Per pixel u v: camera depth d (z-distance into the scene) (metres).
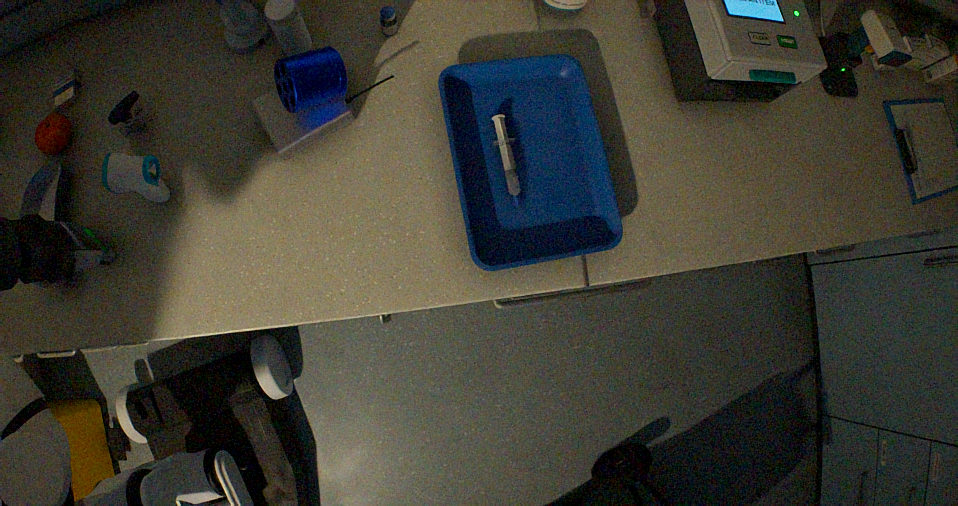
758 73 0.559
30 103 0.576
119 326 0.574
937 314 0.982
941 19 0.804
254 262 0.603
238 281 0.599
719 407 1.589
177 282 0.589
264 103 0.580
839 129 0.721
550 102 0.658
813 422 1.630
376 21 0.645
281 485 1.260
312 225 0.615
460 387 1.505
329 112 0.588
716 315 1.613
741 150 0.689
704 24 0.561
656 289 1.596
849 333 1.370
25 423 0.292
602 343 1.562
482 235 0.633
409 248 0.625
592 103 0.630
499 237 0.635
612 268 0.651
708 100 0.678
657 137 0.674
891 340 1.174
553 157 0.652
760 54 0.533
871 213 0.715
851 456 1.343
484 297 0.630
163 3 0.614
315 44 0.634
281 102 0.582
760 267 1.648
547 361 1.539
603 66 0.675
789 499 1.595
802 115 0.711
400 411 1.480
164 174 0.598
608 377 1.555
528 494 1.498
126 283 0.580
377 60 0.641
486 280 0.632
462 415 1.498
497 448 1.501
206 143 0.607
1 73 0.570
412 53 0.647
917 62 0.731
